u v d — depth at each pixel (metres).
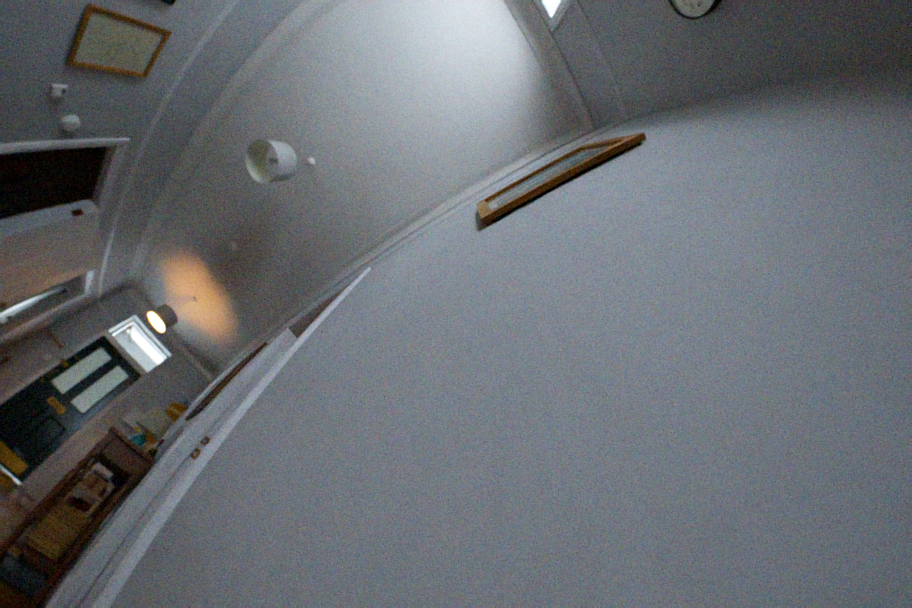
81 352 1.696
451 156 2.028
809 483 0.051
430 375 0.287
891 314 0.057
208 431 0.974
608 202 0.419
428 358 0.321
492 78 1.728
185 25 0.820
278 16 1.257
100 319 2.051
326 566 0.131
